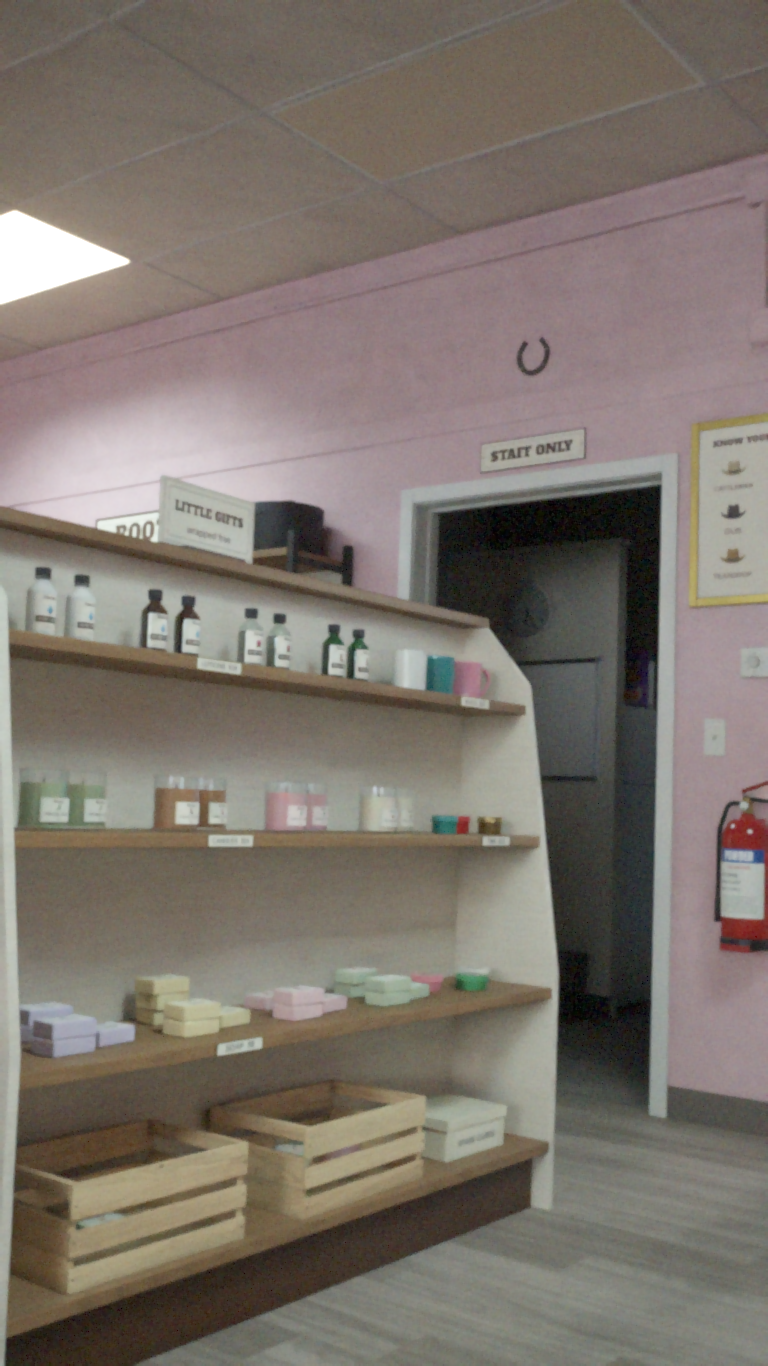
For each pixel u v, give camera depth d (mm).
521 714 3364
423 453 5072
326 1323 2462
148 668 2496
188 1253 2320
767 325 4225
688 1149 3842
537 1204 3230
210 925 2759
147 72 3984
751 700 4197
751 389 4292
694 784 4287
